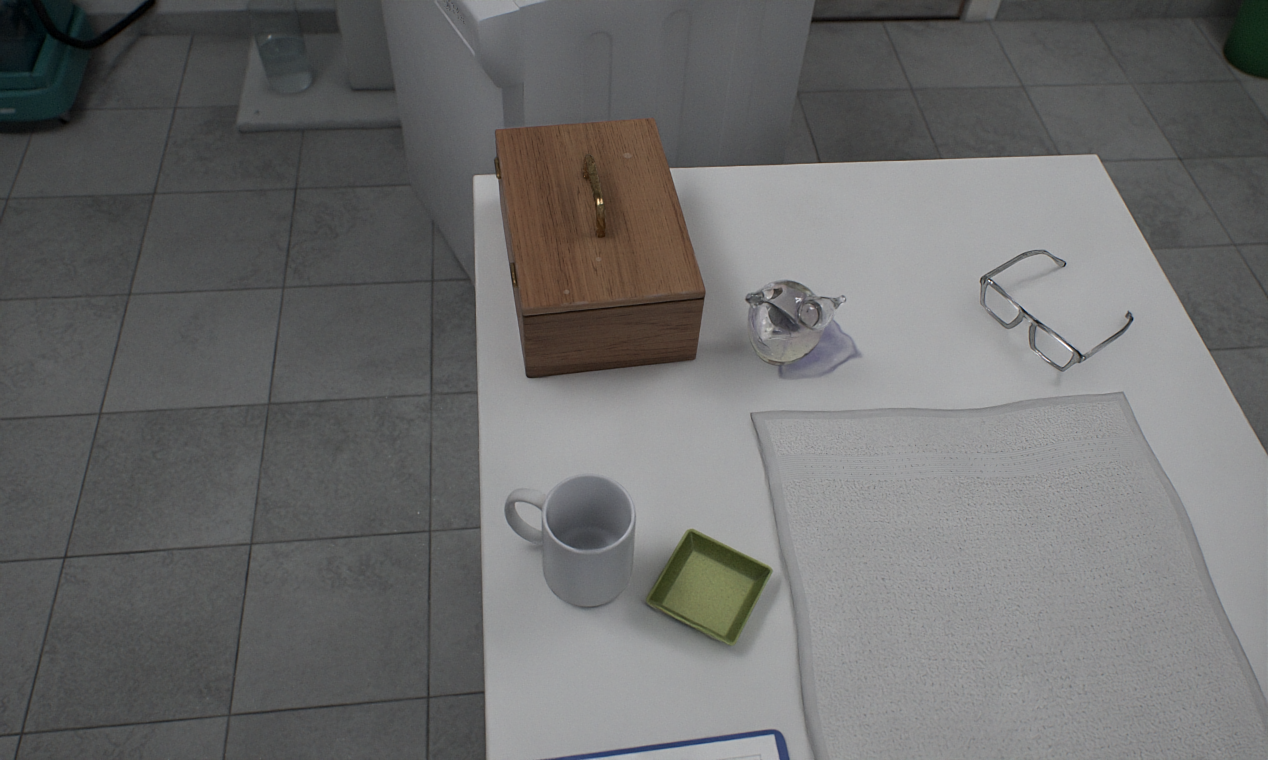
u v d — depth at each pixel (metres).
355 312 2.332
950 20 3.177
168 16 2.860
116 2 2.823
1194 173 2.799
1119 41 3.159
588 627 0.918
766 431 1.052
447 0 1.645
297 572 1.940
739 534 0.984
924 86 2.965
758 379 1.099
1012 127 2.874
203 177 2.568
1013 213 1.281
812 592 0.946
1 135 2.618
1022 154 2.806
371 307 2.344
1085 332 1.167
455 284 2.401
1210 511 1.031
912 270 1.211
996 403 1.098
